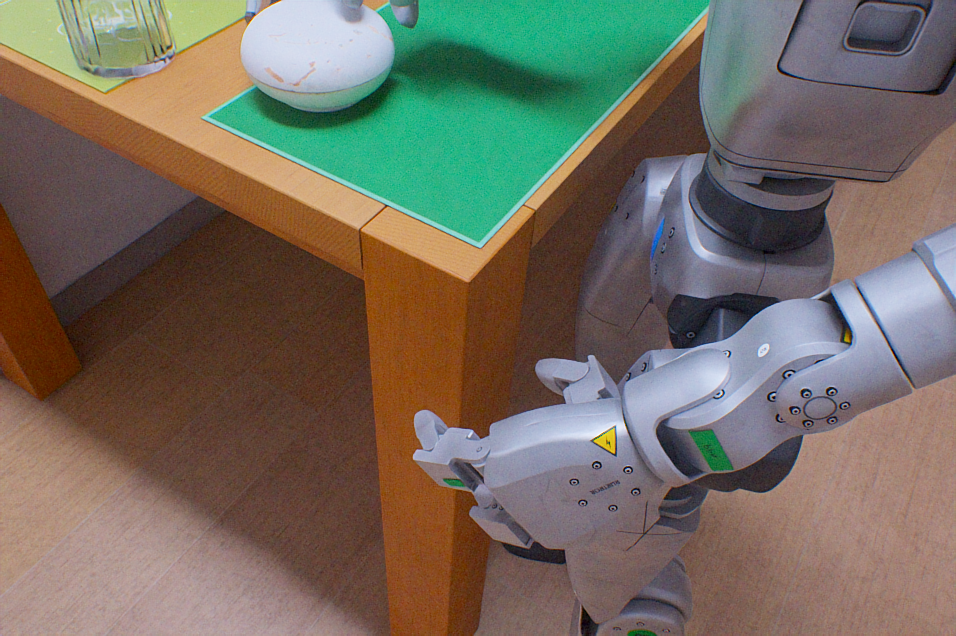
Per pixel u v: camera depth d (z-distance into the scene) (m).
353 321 1.500
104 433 1.307
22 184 1.265
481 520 0.485
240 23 0.717
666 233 0.583
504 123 0.628
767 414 0.380
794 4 0.375
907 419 1.407
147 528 1.197
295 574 1.160
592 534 0.437
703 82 0.502
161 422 1.327
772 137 0.444
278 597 1.136
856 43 0.383
